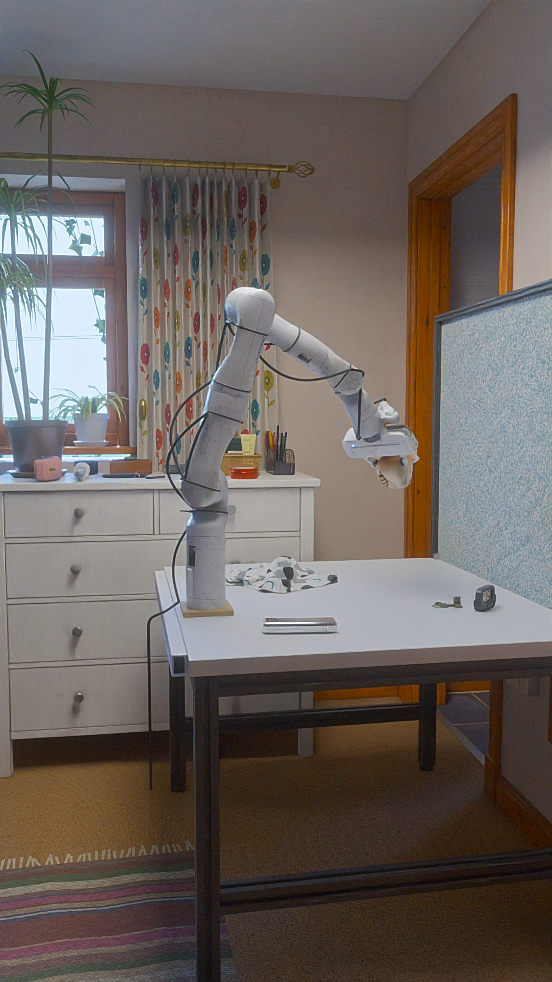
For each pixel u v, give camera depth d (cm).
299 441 331.0
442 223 317.0
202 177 315.9
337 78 305.0
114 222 330.1
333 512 335.9
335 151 323.0
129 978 171.6
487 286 337.7
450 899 200.2
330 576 230.2
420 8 252.8
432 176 296.4
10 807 247.6
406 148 327.3
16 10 253.8
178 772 257.8
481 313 234.0
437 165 289.3
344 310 329.2
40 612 265.2
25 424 276.2
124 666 271.1
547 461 199.0
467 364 244.1
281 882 169.0
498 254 337.2
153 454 311.6
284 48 280.1
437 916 193.4
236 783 263.6
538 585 204.5
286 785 262.2
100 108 307.8
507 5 237.3
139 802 250.7
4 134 303.3
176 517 269.5
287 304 325.4
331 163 323.2
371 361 332.8
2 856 220.0
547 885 206.1
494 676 170.4
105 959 177.6
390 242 329.7
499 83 243.3
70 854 220.9
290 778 267.2
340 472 334.8
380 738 300.4
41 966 175.3
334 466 334.2
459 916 193.4
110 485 263.6
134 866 214.3
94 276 330.9
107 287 333.7
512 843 226.4
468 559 245.9
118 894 201.8
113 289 334.1
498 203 335.3
